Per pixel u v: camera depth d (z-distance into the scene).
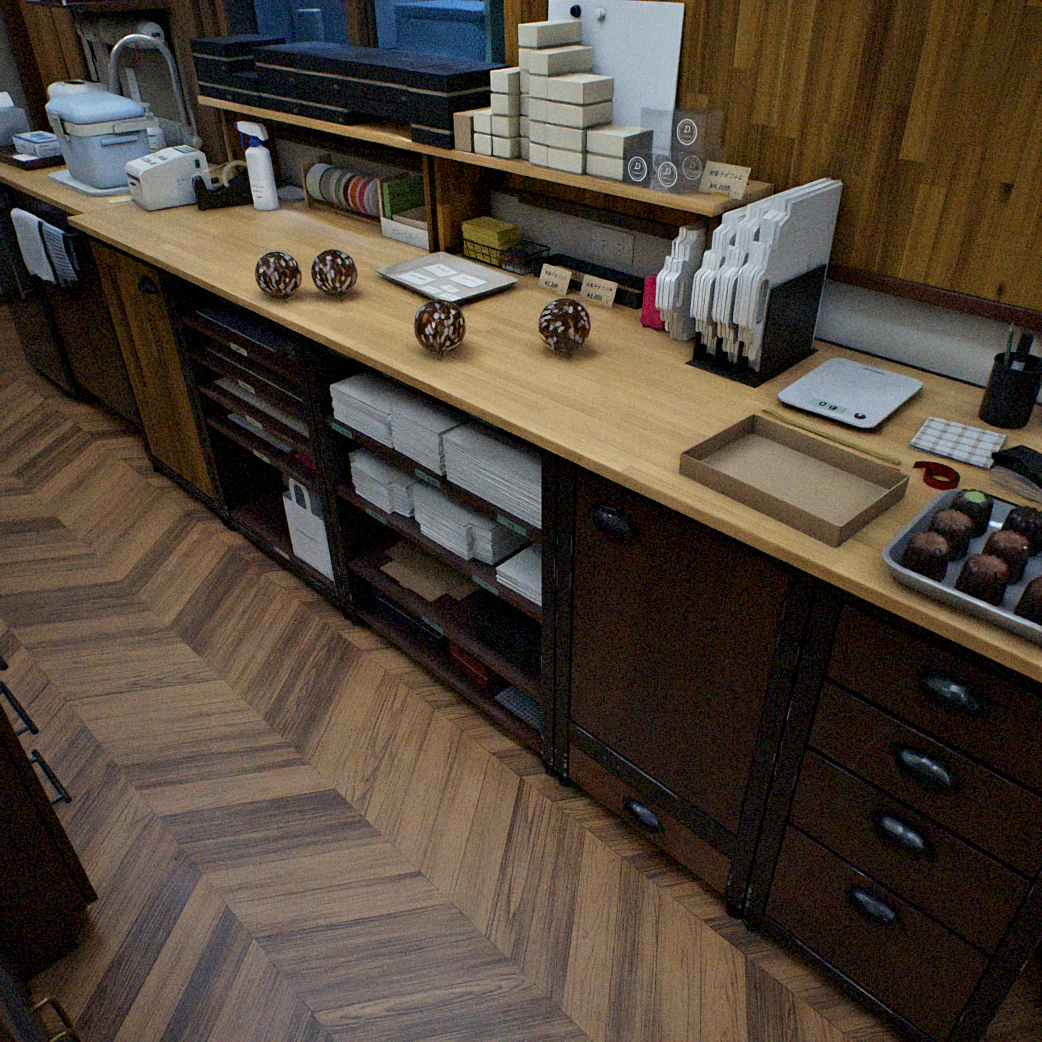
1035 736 1.016
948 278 1.440
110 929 1.606
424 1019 1.466
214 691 2.104
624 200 1.839
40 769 1.915
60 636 2.275
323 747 1.955
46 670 2.171
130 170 2.506
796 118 1.509
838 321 1.644
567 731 1.749
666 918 1.609
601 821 1.784
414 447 1.754
